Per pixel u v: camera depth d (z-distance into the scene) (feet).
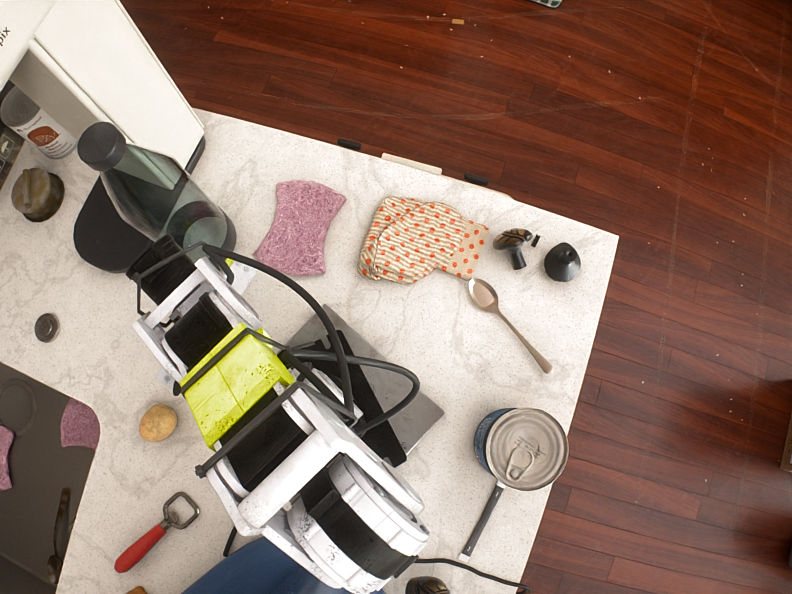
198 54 5.908
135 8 6.085
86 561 2.038
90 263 2.240
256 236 2.314
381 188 2.354
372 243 2.161
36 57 1.283
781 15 6.093
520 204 2.338
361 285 2.270
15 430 2.928
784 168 5.615
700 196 5.533
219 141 2.407
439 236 2.245
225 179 2.369
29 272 2.292
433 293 2.262
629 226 5.462
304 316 2.245
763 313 5.274
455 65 5.840
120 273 2.287
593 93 5.775
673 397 5.114
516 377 2.193
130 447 2.138
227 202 2.347
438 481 2.114
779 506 4.869
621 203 5.512
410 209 2.292
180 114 2.103
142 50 1.699
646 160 5.613
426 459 2.131
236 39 5.941
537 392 2.180
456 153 5.622
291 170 2.374
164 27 6.005
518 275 2.276
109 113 1.685
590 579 4.778
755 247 5.419
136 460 2.128
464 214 2.329
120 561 1.956
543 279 2.272
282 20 5.987
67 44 1.359
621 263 5.384
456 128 5.681
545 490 2.103
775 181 5.579
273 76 5.827
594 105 5.744
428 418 2.124
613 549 4.832
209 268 1.379
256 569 1.935
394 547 1.001
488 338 2.224
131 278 1.534
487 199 2.342
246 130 2.416
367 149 5.635
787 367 5.157
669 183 5.561
